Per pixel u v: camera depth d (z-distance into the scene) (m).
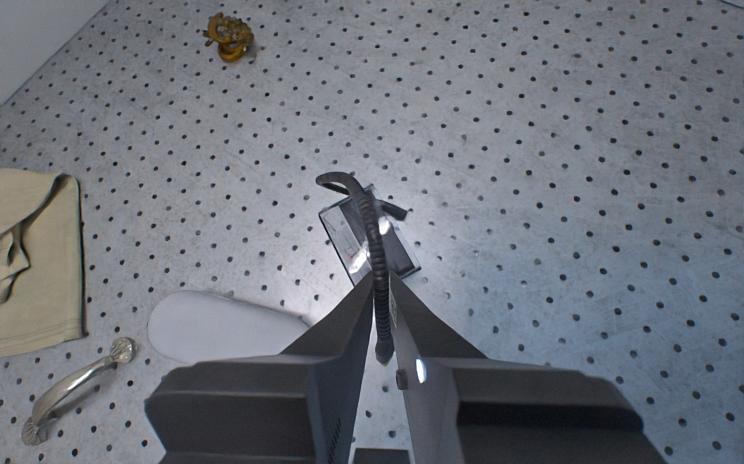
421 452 0.075
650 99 0.290
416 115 0.314
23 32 0.363
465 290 0.264
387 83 0.328
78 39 0.400
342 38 0.350
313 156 0.315
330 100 0.330
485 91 0.312
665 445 0.221
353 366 0.083
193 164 0.329
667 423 0.225
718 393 0.226
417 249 0.278
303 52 0.351
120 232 0.318
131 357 0.278
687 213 0.260
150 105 0.357
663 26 0.308
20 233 0.326
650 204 0.265
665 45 0.302
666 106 0.286
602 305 0.249
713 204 0.259
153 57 0.376
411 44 0.337
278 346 0.231
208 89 0.353
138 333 0.288
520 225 0.273
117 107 0.362
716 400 0.225
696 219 0.258
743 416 0.221
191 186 0.322
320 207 0.300
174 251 0.305
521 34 0.324
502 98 0.307
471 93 0.313
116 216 0.323
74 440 0.269
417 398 0.075
